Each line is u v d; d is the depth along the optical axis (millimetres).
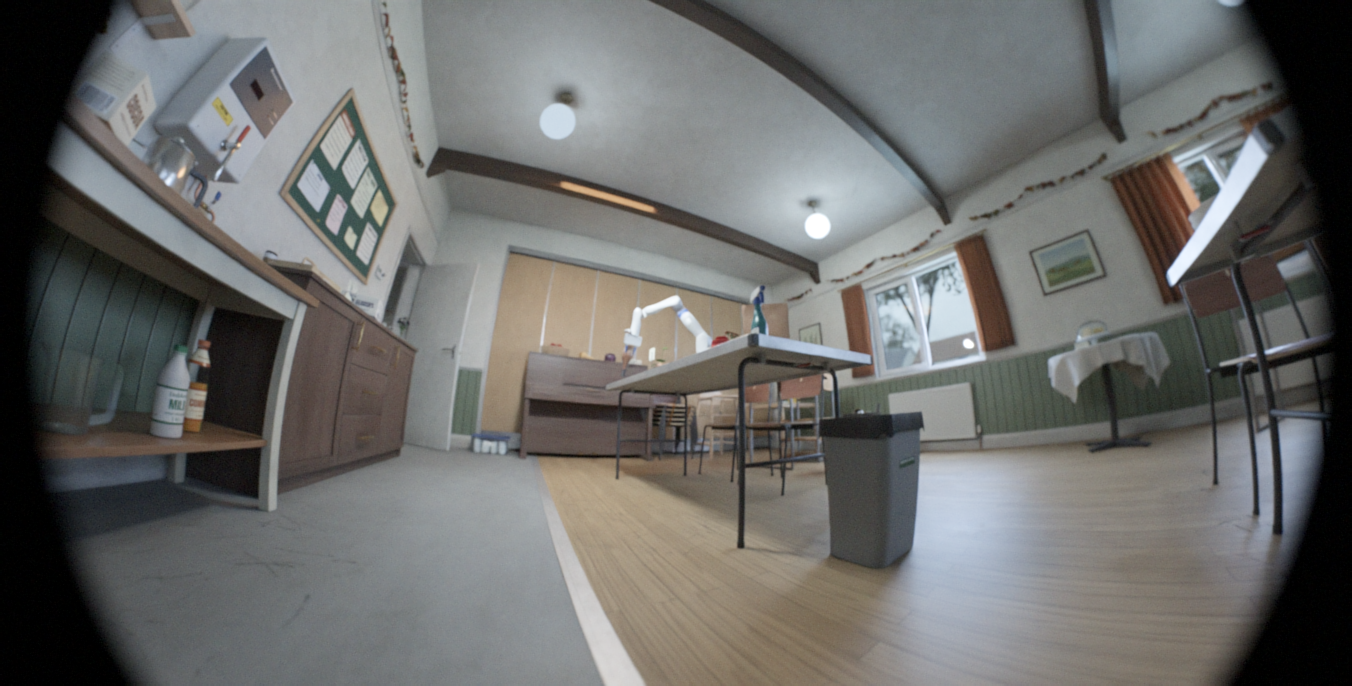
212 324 505
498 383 3392
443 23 1372
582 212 3816
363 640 261
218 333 518
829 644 409
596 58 1886
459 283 2999
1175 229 817
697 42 1781
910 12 1280
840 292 4469
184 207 192
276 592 241
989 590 417
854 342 4056
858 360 1254
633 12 1553
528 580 642
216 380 490
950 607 415
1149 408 1028
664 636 476
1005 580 426
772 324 1666
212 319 506
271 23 359
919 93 1877
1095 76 999
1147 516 321
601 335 4160
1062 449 1456
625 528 1150
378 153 1521
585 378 3519
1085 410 1545
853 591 586
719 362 1392
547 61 1861
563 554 834
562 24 1588
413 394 2633
